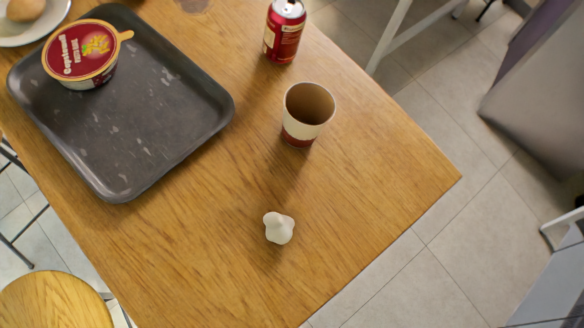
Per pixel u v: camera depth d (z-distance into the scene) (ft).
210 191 2.154
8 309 2.933
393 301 5.173
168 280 2.041
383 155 2.226
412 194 2.174
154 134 2.216
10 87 2.224
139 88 2.287
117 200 2.058
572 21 3.636
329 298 2.034
